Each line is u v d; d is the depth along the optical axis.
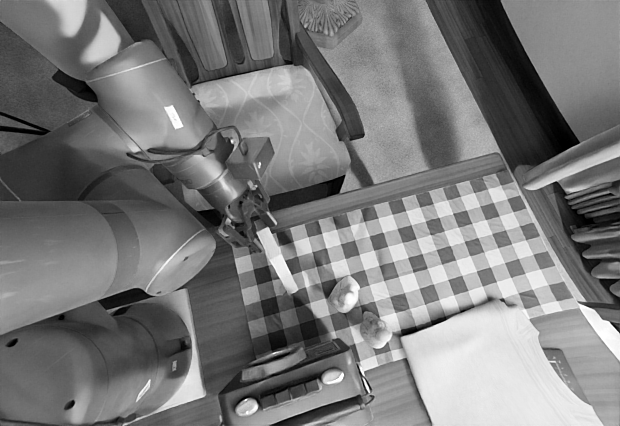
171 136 0.445
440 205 0.754
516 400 0.647
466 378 0.652
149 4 0.861
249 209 0.586
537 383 0.659
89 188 0.382
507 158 1.609
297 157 1.050
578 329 0.694
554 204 1.554
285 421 0.404
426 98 1.672
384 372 0.663
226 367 0.659
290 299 0.693
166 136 0.443
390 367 0.665
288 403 0.473
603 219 1.473
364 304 0.694
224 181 0.515
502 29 1.740
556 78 1.560
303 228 0.733
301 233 0.730
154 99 0.419
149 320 0.593
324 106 1.112
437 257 0.723
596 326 0.950
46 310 0.259
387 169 1.568
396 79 1.697
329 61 1.716
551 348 0.683
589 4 1.431
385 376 0.661
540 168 1.428
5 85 1.628
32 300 0.242
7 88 1.624
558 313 0.700
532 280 0.715
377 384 0.657
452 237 0.736
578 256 1.493
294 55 1.106
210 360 0.661
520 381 0.656
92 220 0.289
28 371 0.382
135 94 0.409
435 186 0.767
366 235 0.732
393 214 0.746
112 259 0.295
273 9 0.963
